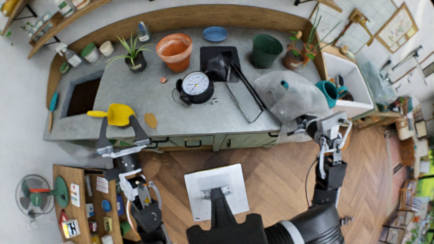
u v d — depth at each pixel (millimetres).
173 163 1336
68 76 579
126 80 545
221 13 550
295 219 173
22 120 306
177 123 494
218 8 520
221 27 594
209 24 619
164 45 470
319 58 527
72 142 721
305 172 1302
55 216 448
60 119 503
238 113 503
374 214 1044
